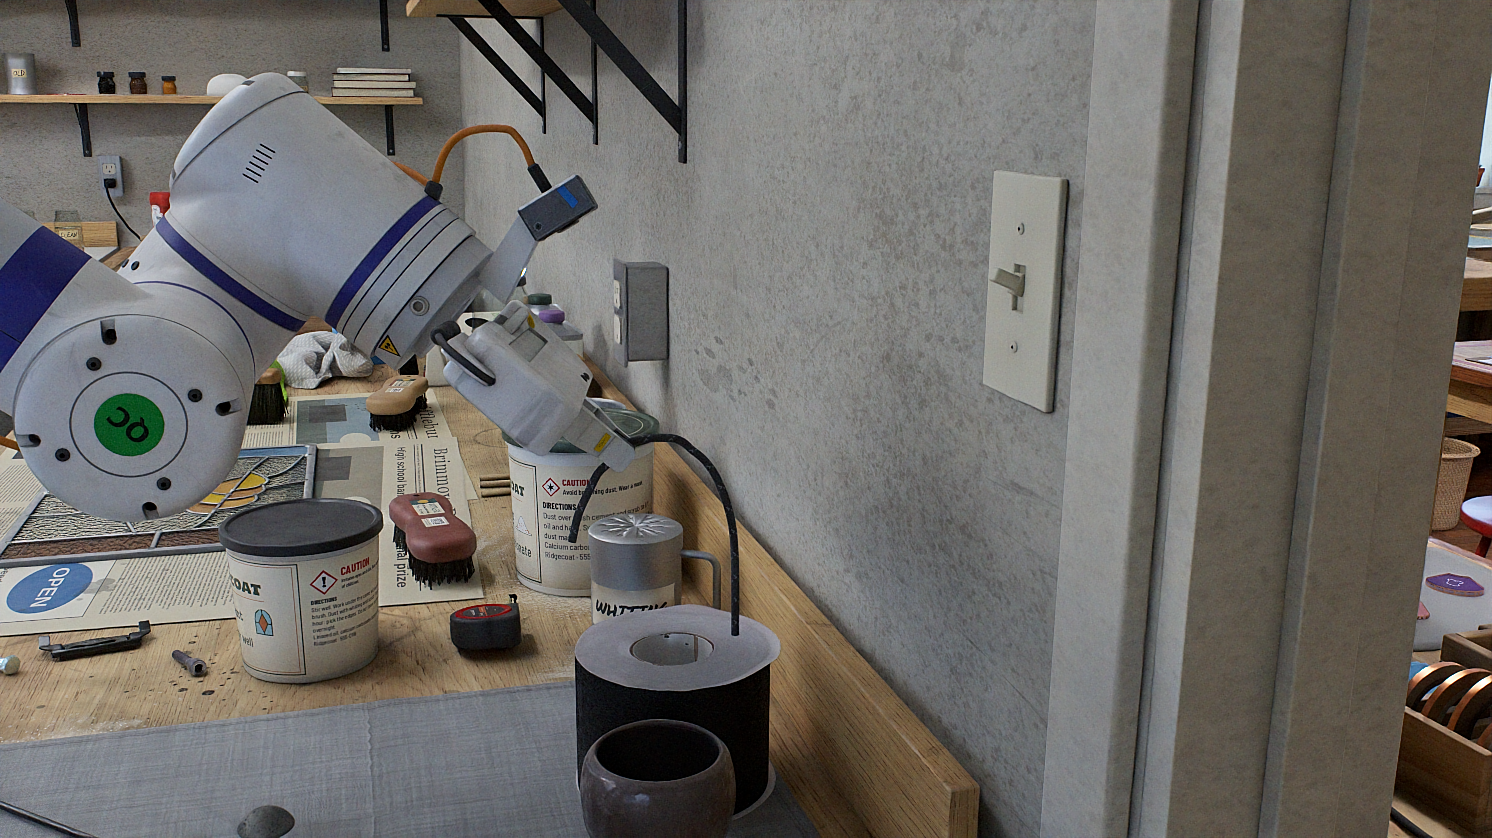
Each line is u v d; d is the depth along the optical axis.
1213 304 0.529
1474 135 0.543
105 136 3.765
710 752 0.798
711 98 1.241
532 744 0.954
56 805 0.867
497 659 1.101
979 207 0.722
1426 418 0.570
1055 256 0.638
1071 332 0.636
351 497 1.531
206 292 0.741
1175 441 0.559
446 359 2.252
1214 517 0.551
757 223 1.122
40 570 1.290
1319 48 0.514
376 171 0.776
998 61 0.691
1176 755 0.574
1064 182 0.630
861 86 0.878
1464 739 0.895
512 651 1.117
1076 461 0.611
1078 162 0.621
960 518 0.768
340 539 1.031
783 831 0.843
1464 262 0.556
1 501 1.505
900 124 0.819
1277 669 0.577
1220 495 0.549
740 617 0.938
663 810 0.728
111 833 0.833
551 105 2.220
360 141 0.788
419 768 0.916
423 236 0.771
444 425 1.870
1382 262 0.531
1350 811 0.610
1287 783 0.579
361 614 1.068
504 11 1.758
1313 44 0.513
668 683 0.833
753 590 1.074
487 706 1.013
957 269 0.753
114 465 0.618
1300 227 0.530
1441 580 1.341
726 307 1.232
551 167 2.261
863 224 0.888
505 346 0.737
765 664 0.857
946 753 0.761
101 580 1.265
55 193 3.764
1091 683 0.609
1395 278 0.534
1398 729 0.606
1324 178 0.528
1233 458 0.547
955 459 0.770
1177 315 0.553
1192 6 0.524
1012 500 0.705
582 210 0.792
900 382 0.843
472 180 3.765
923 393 0.809
